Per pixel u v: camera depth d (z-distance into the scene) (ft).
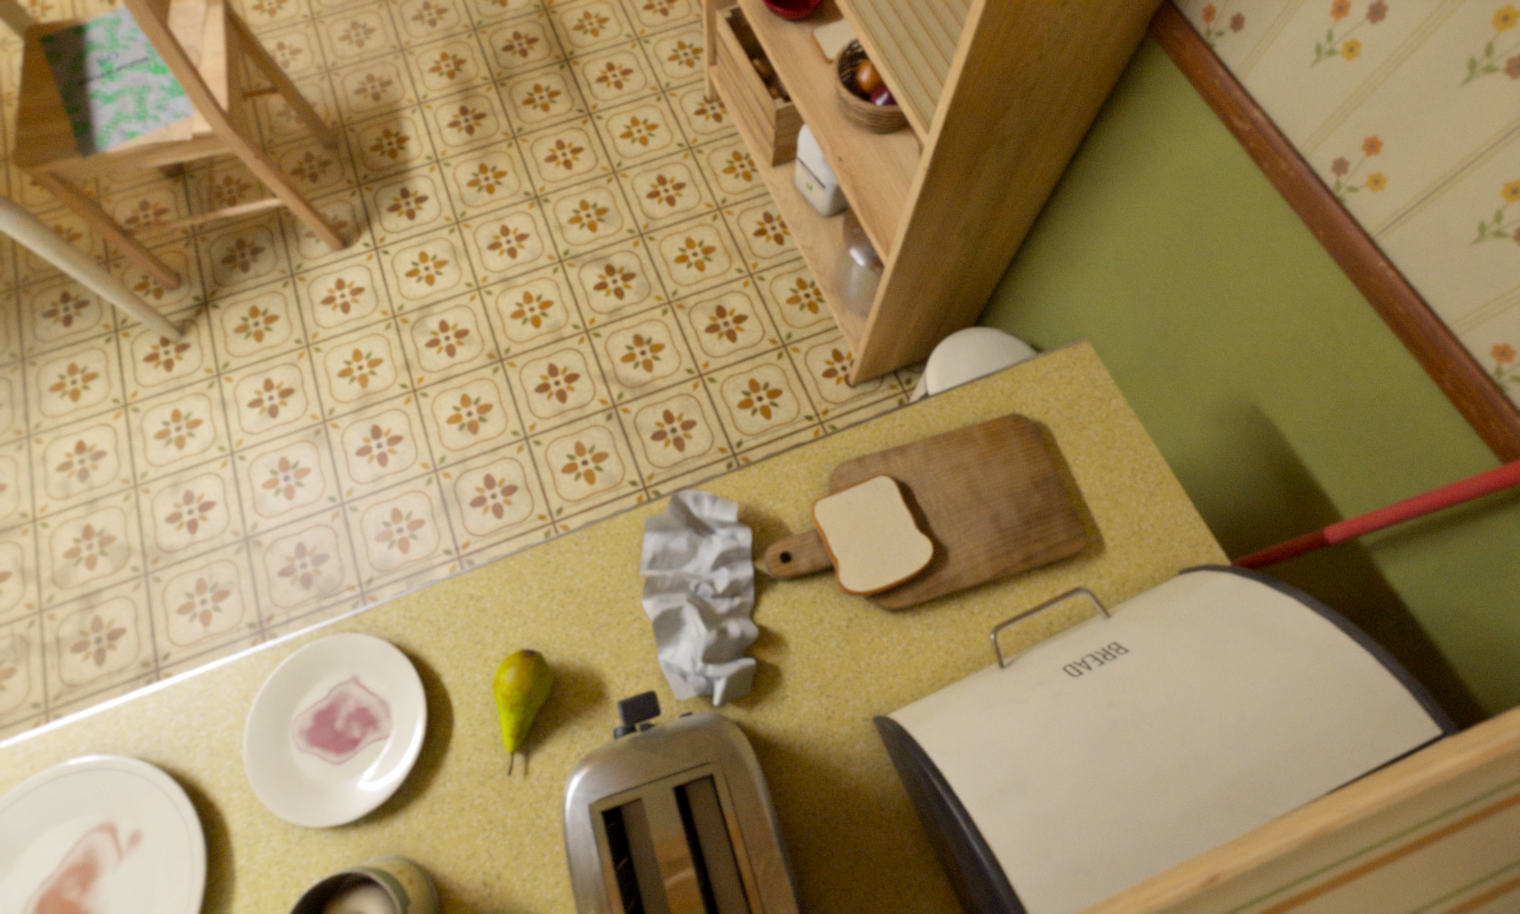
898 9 4.058
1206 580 2.441
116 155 5.342
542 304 6.546
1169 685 2.094
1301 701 1.996
